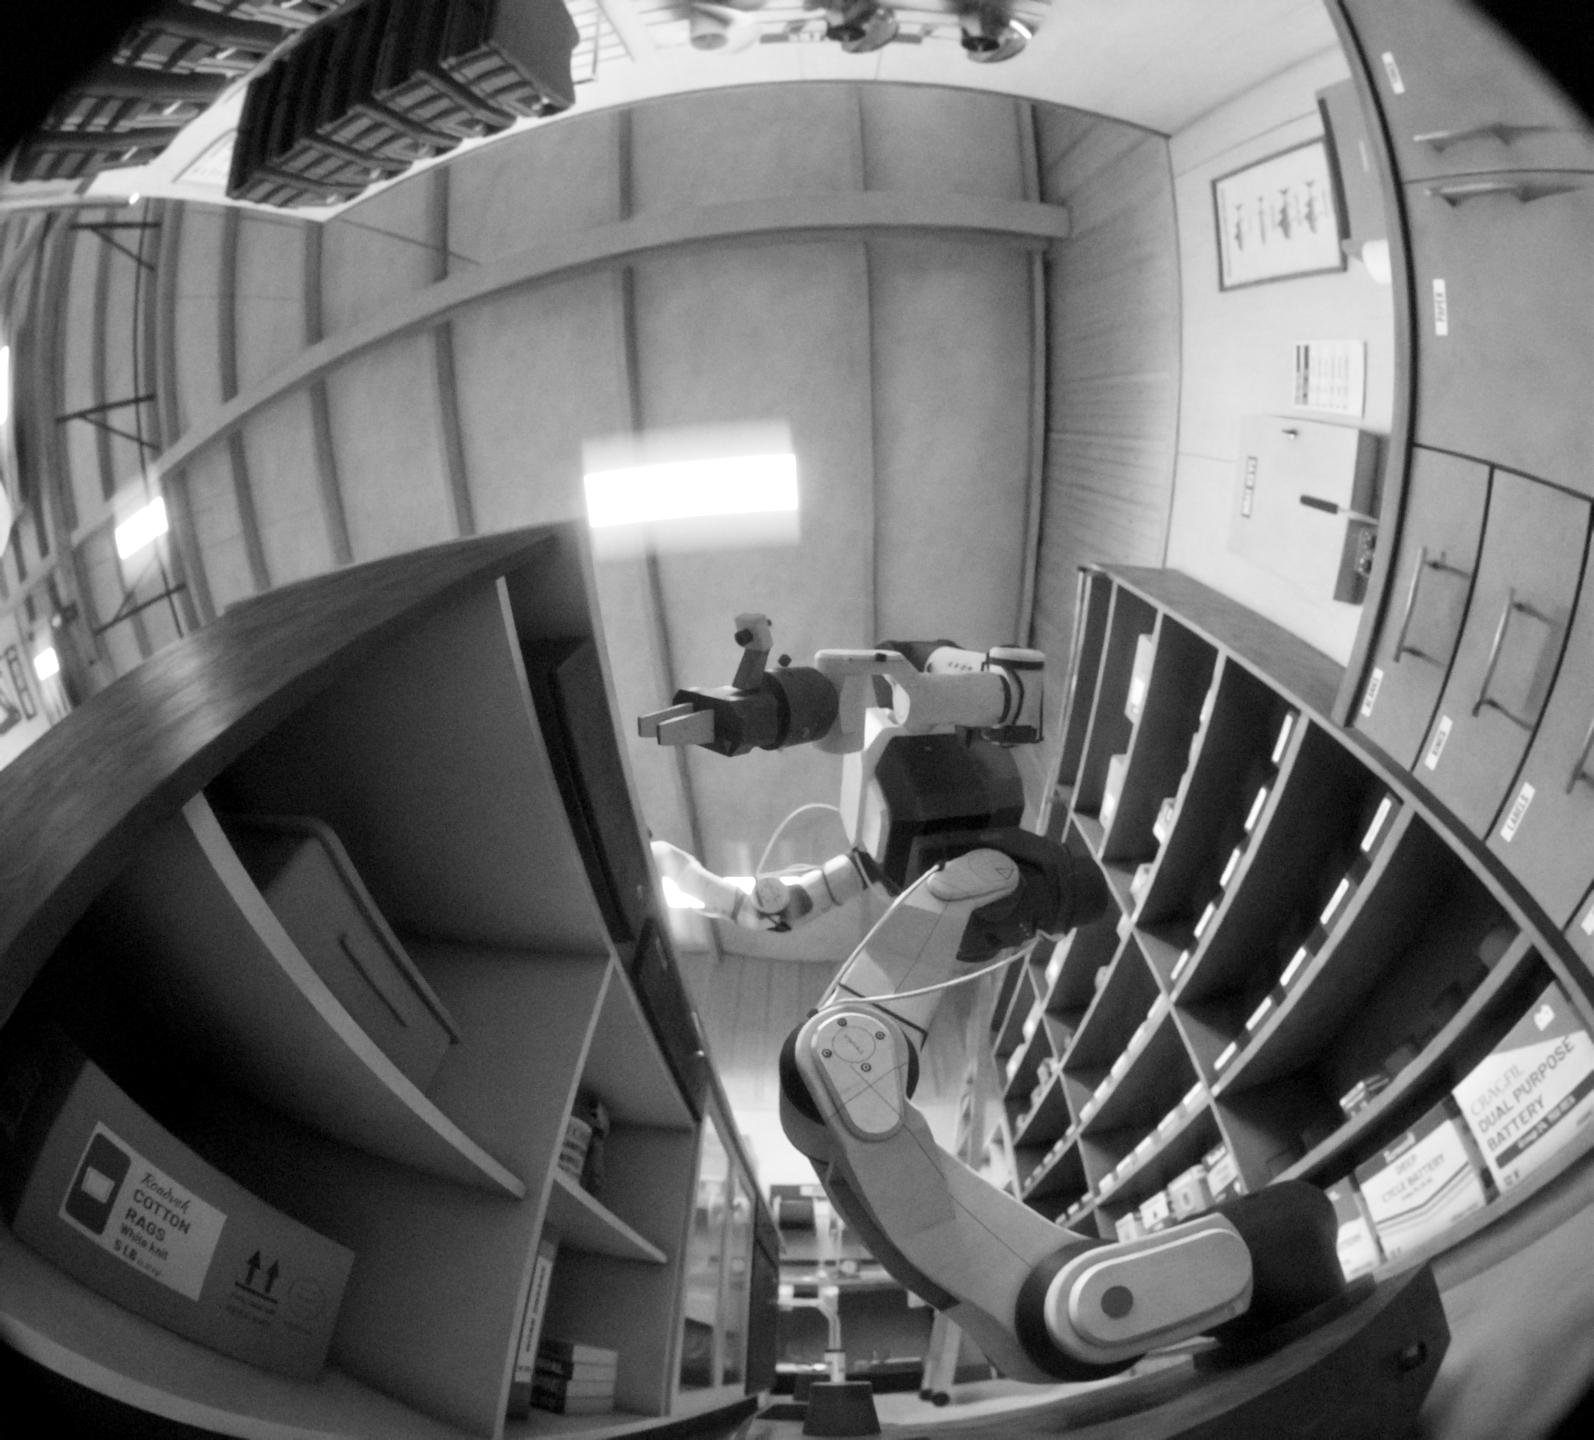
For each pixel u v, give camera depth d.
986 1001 3.172
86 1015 0.269
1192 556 1.844
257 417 3.114
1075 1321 0.273
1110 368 2.175
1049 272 2.503
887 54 0.901
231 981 0.261
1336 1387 0.094
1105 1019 2.025
